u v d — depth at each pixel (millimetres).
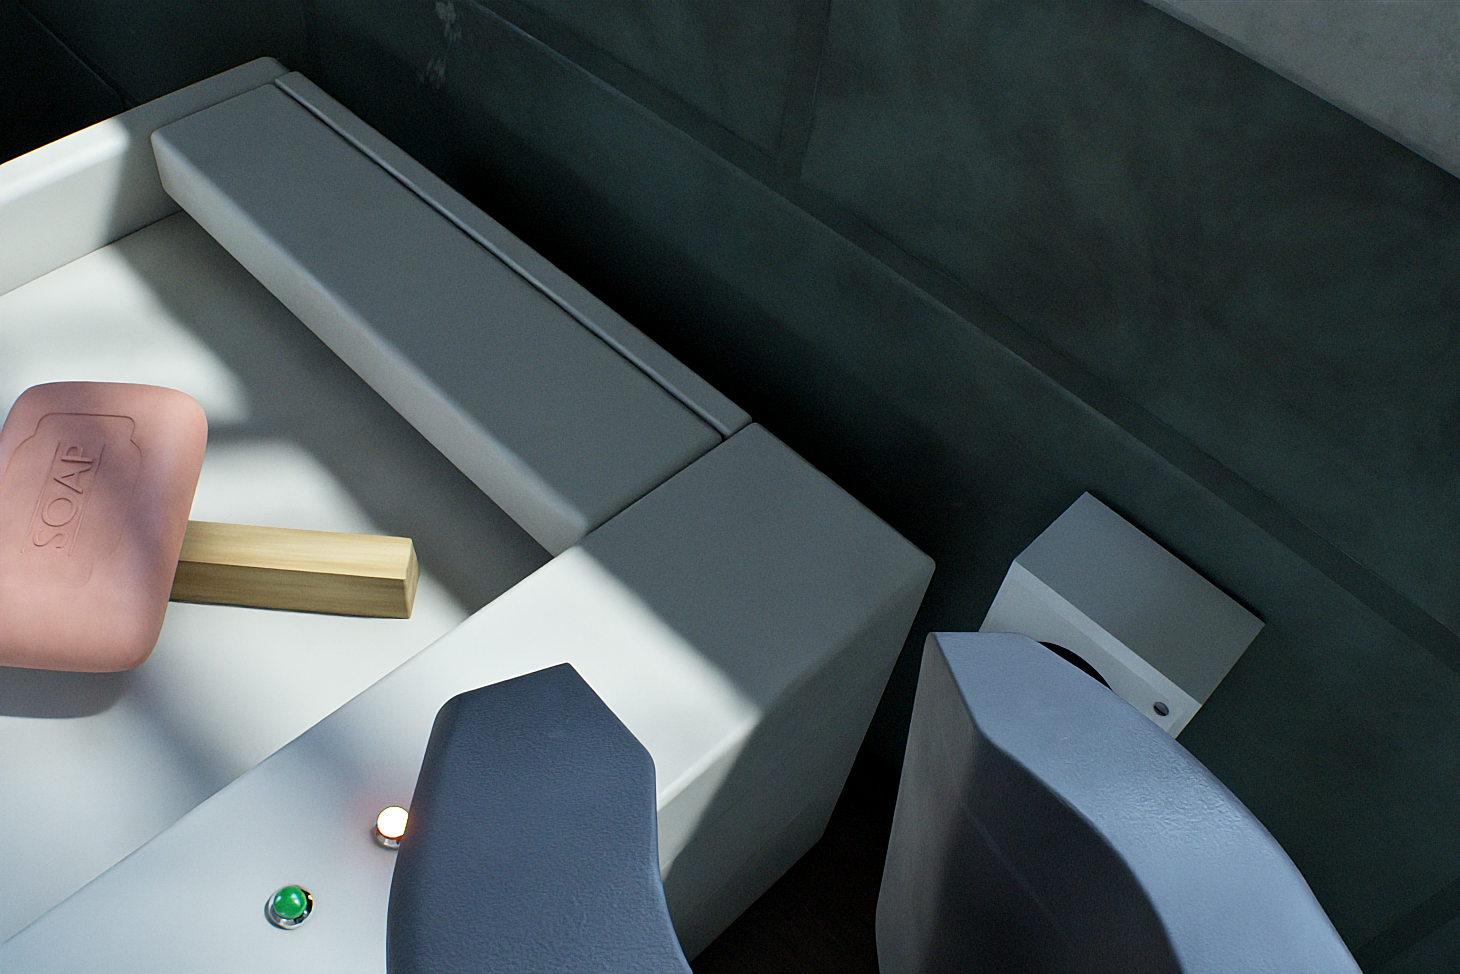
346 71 553
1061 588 332
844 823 510
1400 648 307
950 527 418
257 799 280
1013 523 394
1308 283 274
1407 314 259
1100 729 128
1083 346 333
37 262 442
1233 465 317
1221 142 271
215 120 450
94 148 434
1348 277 265
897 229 360
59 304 437
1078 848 114
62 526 320
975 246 342
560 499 350
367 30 520
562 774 120
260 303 447
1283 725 352
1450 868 330
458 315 393
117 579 315
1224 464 319
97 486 328
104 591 312
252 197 422
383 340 383
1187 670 319
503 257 415
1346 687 327
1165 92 274
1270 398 298
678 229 438
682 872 353
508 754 124
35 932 252
